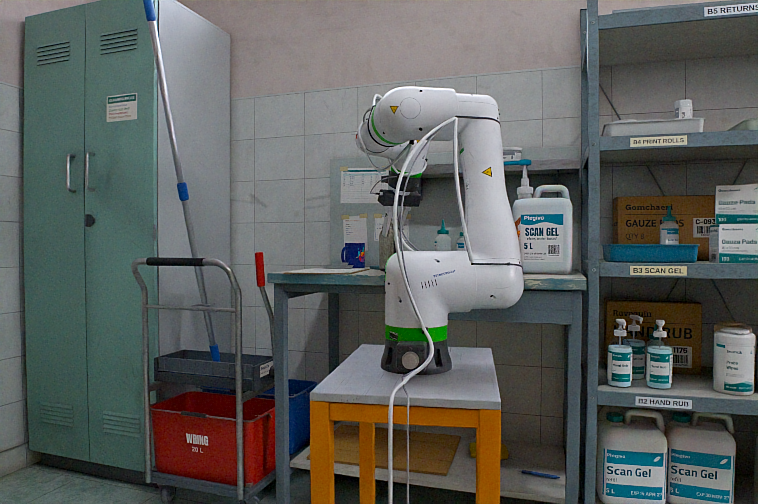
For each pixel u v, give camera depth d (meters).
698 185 1.870
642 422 1.681
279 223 2.387
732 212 1.528
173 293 2.082
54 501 1.931
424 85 2.173
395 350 1.122
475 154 1.233
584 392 1.963
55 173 2.131
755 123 1.477
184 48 2.130
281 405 1.804
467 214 1.224
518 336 2.074
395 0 2.205
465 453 1.925
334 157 2.300
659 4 1.898
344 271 1.792
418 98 1.218
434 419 0.934
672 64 1.888
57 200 2.129
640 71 1.922
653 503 1.597
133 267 1.788
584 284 1.479
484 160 1.224
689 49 1.759
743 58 1.816
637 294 1.939
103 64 2.045
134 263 1.775
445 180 2.134
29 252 2.183
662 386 1.574
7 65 2.153
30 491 2.004
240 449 1.738
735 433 1.844
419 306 1.102
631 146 1.528
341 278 1.704
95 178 2.065
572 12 1.992
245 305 2.449
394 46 2.210
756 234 1.493
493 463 0.916
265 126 2.402
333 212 2.286
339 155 2.293
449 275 1.115
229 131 2.441
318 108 2.320
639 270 1.528
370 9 2.240
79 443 2.117
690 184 1.878
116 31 2.021
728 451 1.557
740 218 1.517
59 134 2.121
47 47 2.137
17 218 2.208
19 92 2.208
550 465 1.810
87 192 2.079
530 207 1.693
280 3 2.371
